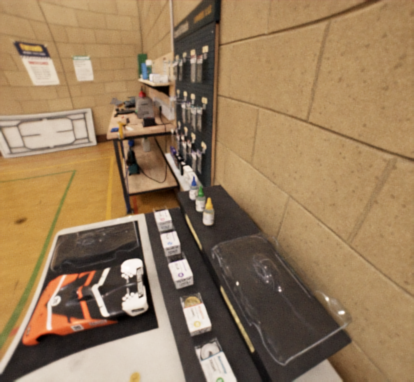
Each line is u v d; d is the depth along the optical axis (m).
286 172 0.598
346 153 0.396
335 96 0.389
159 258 0.627
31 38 2.903
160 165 2.541
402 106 0.287
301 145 0.518
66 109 3.568
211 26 0.781
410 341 0.337
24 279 1.352
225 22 0.721
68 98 3.484
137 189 2.048
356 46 0.329
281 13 0.467
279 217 0.670
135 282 0.563
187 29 1.042
